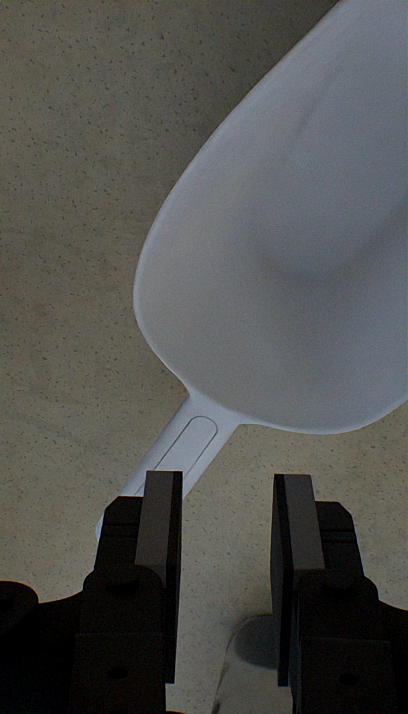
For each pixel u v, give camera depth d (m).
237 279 0.406
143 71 0.391
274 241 0.411
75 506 0.495
